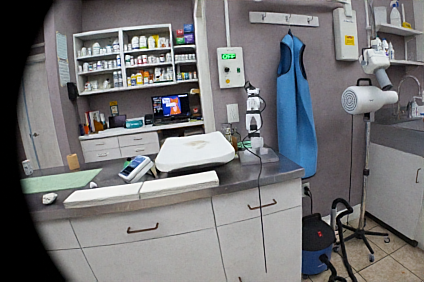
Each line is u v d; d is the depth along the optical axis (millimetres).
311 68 1431
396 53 1688
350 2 1334
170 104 2706
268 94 1360
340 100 1556
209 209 725
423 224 1230
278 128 1347
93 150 2211
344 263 1307
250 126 1008
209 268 766
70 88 1948
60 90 1796
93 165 986
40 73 2359
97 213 578
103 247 617
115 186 661
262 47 1294
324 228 1222
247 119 1013
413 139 1262
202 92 2218
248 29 1245
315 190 1622
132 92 2666
